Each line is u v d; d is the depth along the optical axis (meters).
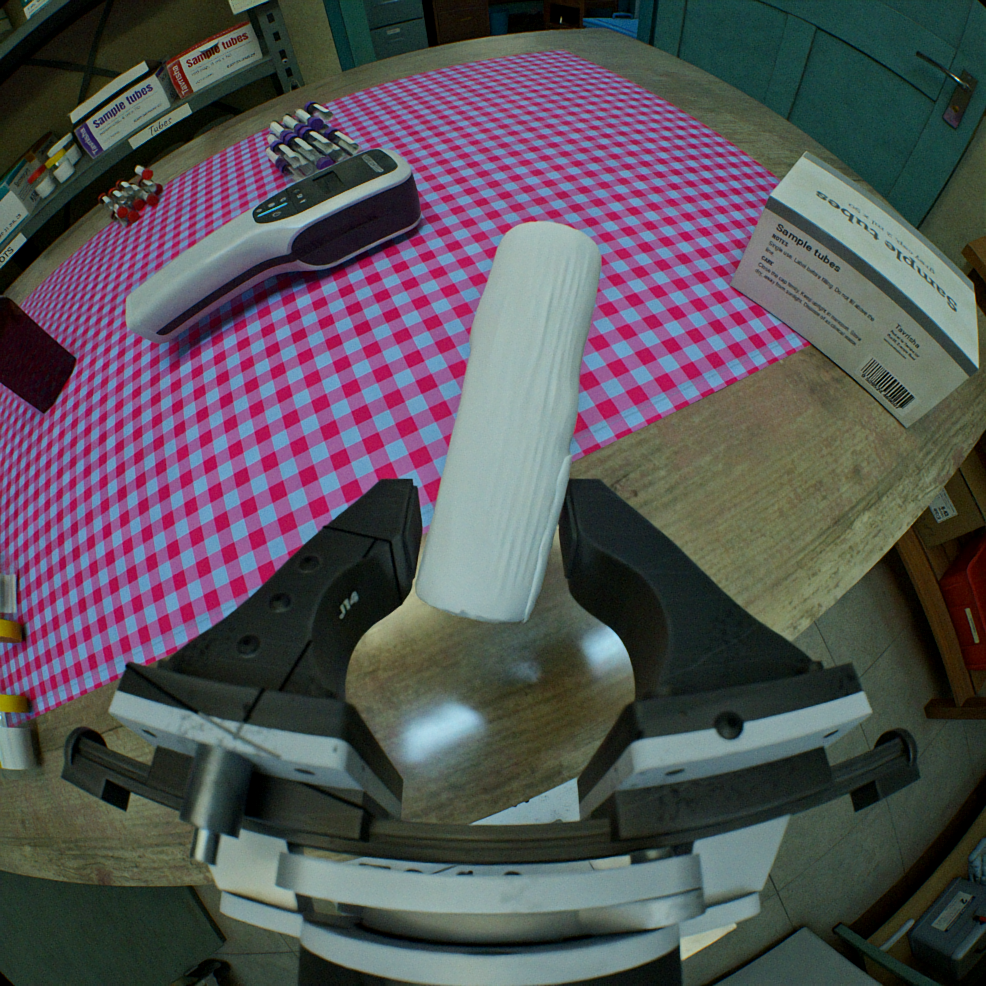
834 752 0.802
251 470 0.243
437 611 0.213
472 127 0.358
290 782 0.057
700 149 0.338
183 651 0.069
